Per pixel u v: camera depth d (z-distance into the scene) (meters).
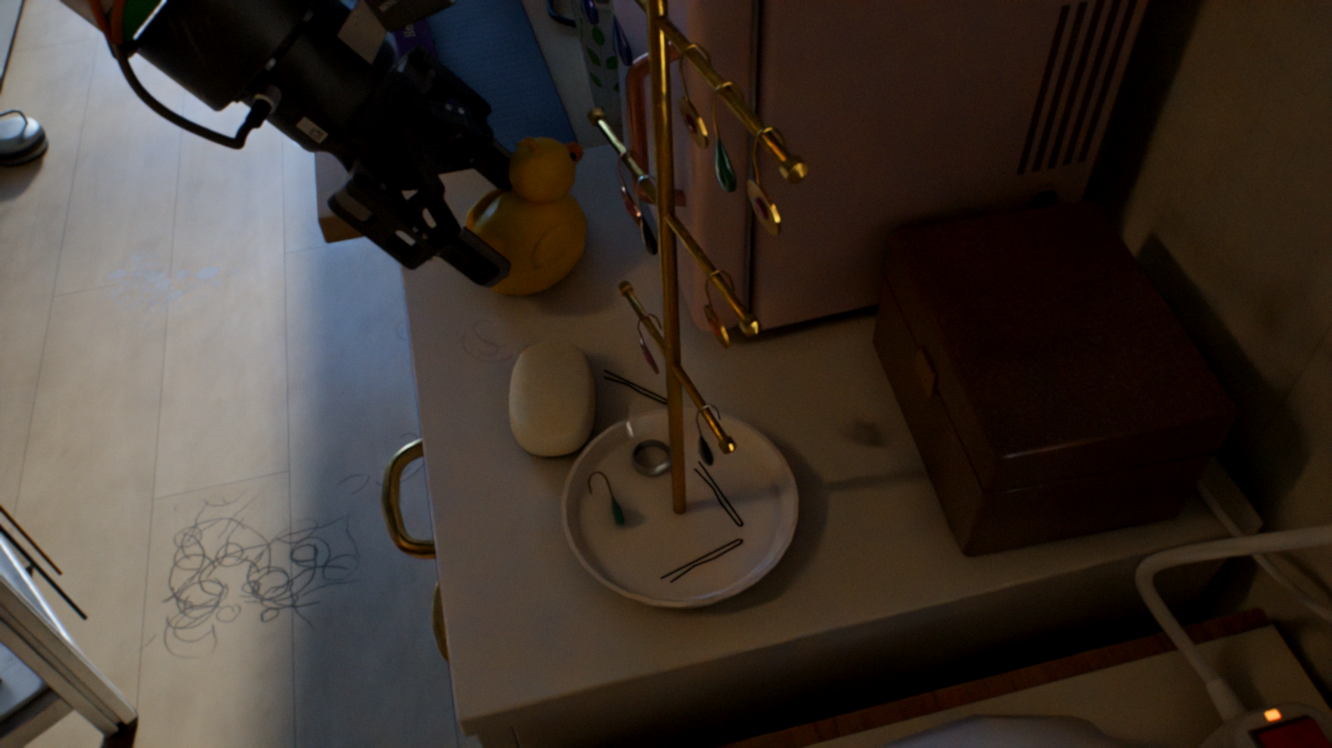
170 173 2.025
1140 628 0.621
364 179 0.557
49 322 1.782
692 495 0.557
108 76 2.237
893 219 0.584
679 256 0.613
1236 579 0.595
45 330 1.771
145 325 1.771
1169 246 0.593
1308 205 0.486
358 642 1.392
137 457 1.596
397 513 0.671
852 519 0.551
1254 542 0.415
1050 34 0.517
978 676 0.615
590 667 0.503
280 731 1.319
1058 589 0.541
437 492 0.570
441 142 0.621
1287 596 0.556
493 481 0.573
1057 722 0.463
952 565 0.532
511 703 0.493
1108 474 0.498
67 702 1.218
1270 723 0.475
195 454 1.596
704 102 0.495
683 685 0.528
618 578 0.526
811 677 0.558
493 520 0.557
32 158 2.058
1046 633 0.592
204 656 1.386
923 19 0.491
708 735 0.583
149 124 2.126
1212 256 0.559
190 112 2.147
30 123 2.062
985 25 0.503
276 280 1.830
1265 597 0.574
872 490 0.562
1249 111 0.510
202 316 1.780
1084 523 0.529
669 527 0.545
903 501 0.557
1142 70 0.584
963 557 0.535
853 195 0.563
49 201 1.983
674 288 0.426
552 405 0.577
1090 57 0.534
